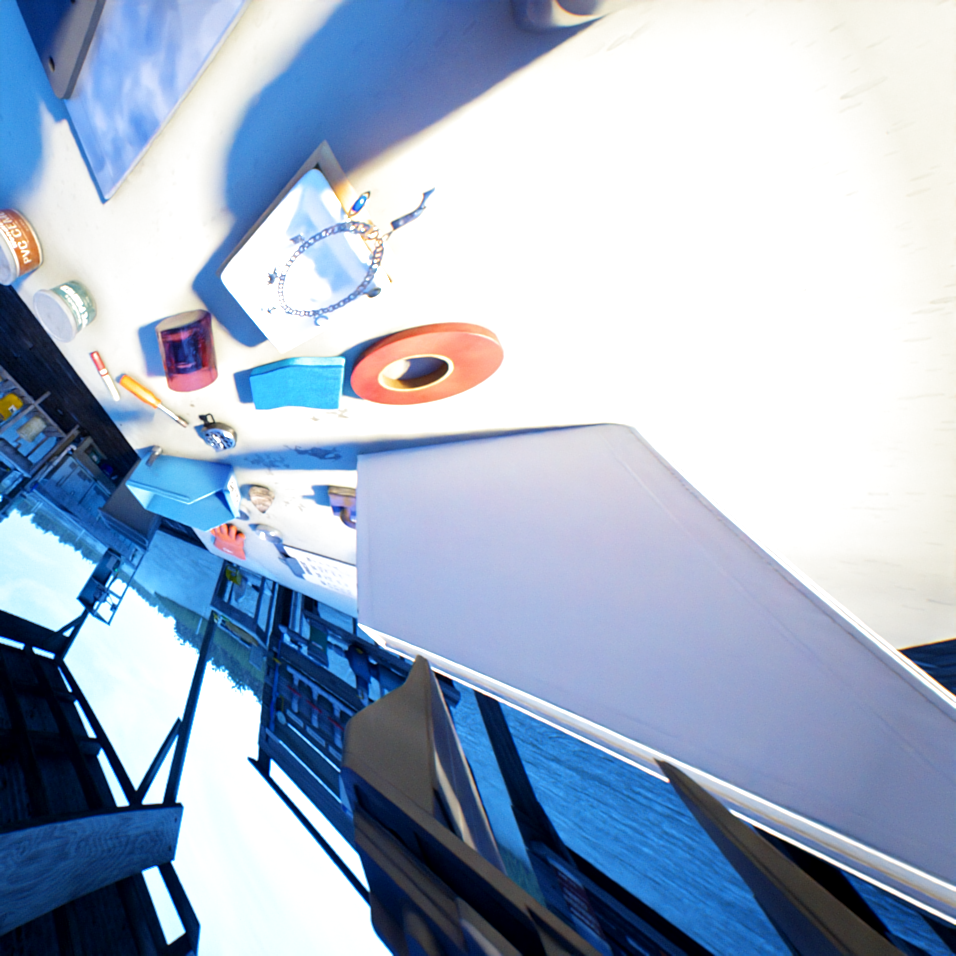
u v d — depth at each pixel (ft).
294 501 1.706
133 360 1.516
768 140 0.509
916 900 0.476
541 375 0.749
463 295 0.699
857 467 0.704
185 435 1.814
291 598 9.100
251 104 0.655
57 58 0.740
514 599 0.659
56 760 8.169
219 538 2.837
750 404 0.680
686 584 0.578
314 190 0.587
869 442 0.676
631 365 0.688
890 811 0.451
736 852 0.302
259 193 0.739
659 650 0.553
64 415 10.176
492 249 0.638
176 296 1.075
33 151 0.991
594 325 0.664
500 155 0.568
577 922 5.133
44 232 1.206
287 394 1.043
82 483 10.024
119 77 0.717
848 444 0.685
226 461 1.780
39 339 6.907
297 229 0.698
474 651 0.647
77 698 10.818
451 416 0.901
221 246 0.867
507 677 0.607
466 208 0.616
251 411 1.318
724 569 0.573
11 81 0.892
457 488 0.857
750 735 0.494
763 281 0.580
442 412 0.904
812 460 0.714
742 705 0.506
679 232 0.568
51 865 4.854
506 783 6.260
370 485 1.048
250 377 1.077
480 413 0.862
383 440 1.074
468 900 0.269
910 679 0.482
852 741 0.473
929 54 0.466
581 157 0.548
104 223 1.023
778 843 10.602
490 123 0.554
